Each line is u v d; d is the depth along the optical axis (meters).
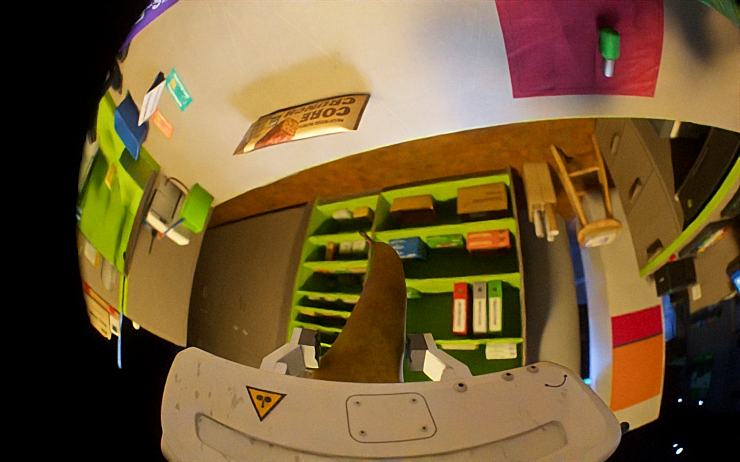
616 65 0.179
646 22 0.115
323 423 0.059
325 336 1.883
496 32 0.177
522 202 2.151
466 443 0.062
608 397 1.168
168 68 0.105
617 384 1.162
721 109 0.148
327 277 2.148
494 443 0.064
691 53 0.112
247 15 0.118
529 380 0.097
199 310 2.060
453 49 0.197
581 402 0.076
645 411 0.928
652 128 0.790
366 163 1.762
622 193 1.097
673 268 0.713
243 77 0.189
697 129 0.505
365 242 1.897
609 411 0.065
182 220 0.322
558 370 0.102
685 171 0.655
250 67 0.181
